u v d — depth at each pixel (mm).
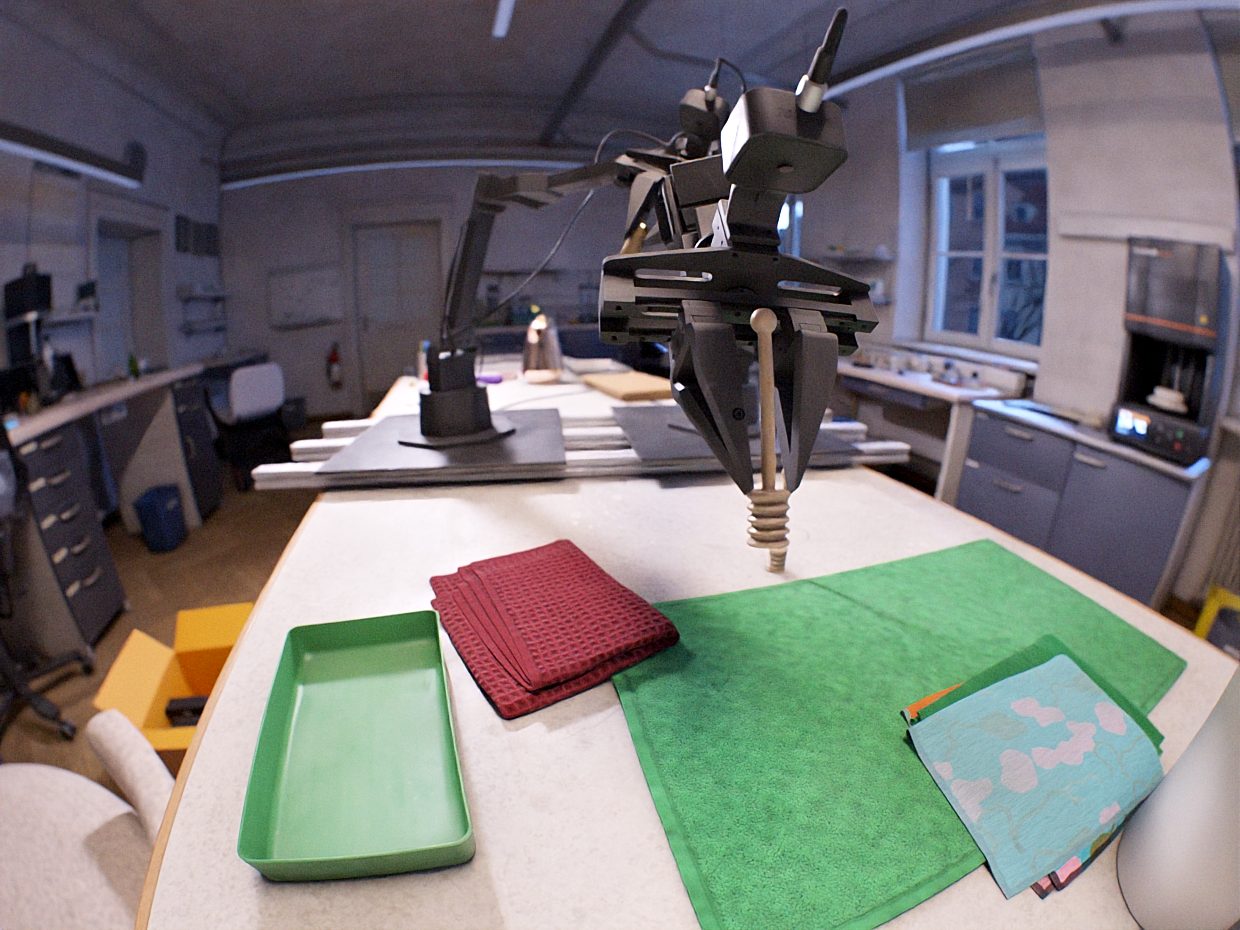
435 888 176
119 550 1910
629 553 521
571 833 217
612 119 4737
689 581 468
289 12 1868
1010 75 1678
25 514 902
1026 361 2345
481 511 618
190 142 2830
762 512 214
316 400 4759
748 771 252
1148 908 84
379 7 2132
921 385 2133
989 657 322
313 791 216
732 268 236
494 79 3597
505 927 161
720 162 280
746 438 215
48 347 1148
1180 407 1097
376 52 2739
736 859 196
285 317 4362
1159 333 1063
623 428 881
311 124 3748
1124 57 998
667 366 4446
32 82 770
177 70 1957
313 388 4709
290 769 226
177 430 2067
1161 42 764
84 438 1851
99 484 2110
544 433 844
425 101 3890
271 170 3106
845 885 173
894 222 2804
